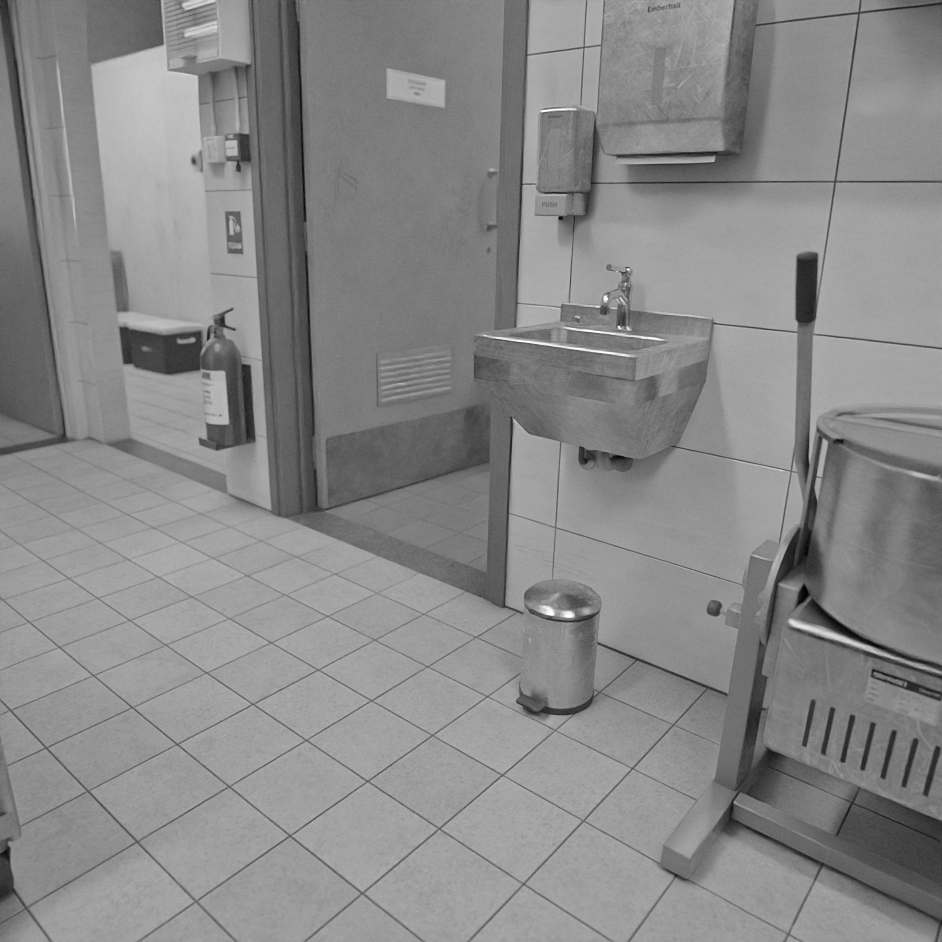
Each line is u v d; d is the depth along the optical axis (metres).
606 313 1.691
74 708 1.764
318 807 1.488
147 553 2.603
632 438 1.586
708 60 1.442
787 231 1.545
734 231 1.613
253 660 1.984
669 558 1.897
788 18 1.451
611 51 1.560
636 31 1.517
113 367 3.801
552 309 1.951
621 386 1.470
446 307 3.251
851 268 1.484
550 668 1.758
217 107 2.641
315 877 1.326
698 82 1.463
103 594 2.307
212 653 2.011
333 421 2.951
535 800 1.522
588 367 1.505
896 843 1.422
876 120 1.397
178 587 2.366
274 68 2.484
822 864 1.376
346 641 2.088
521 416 1.766
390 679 1.919
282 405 2.815
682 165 1.652
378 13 2.668
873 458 1.342
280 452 2.856
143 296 6.252
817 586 1.202
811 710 1.197
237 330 2.864
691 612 1.891
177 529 2.808
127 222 6.156
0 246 3.872
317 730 1.717
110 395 3.820
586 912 1.269
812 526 1.362
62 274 3.653
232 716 1.757
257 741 1.674
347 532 2.822
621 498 1.948
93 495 3.128
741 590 1.791
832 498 1.159
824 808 1.511
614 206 1.776
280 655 2.011
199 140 5.280
